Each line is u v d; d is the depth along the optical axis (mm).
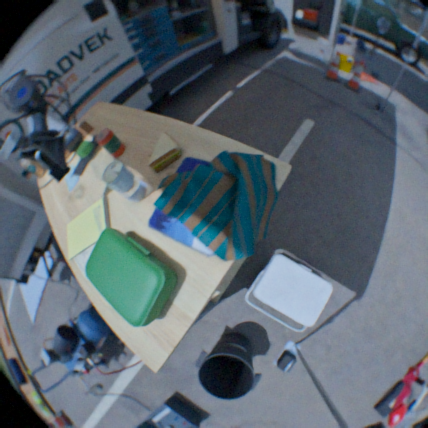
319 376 818
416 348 710
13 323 1005
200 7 1038
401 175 1260
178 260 350
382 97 1708
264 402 787
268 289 782
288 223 1227
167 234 368
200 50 1390
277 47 2394
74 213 431
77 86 670
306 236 1181
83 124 628
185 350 979
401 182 1236
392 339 809
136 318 245
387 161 1326
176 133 482
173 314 312
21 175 584
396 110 1601
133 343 291
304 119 1575
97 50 612
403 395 506
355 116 1563
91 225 394
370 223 1152
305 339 938
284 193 1310
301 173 1356
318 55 2218
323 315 980
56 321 1066
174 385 875
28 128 175
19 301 1150
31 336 965
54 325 1048
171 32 1035
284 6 1373
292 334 962
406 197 1180
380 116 1556
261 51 2331
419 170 1256
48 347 939
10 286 1246
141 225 387
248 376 686
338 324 941
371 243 1099
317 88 1781
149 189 420
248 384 613
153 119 528
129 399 804
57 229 421
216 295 849
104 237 305
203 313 625
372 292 976
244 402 800
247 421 727
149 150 471
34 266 822
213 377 695
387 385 651
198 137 464
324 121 1551
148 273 272
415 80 2046
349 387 734
